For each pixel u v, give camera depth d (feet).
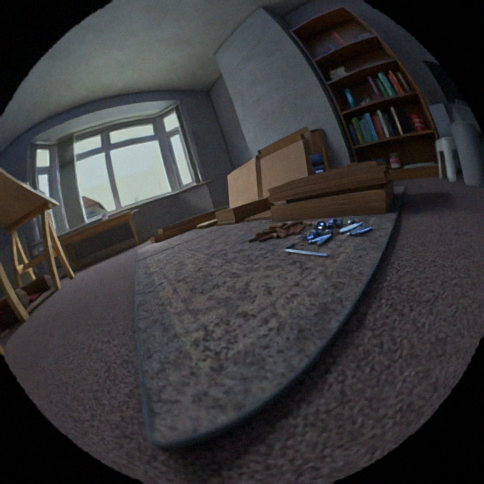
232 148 9.090
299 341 0.396
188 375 0.364
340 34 2.206
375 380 0.201
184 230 4.937
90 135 6.413
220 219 3.706
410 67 1.266
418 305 0.303
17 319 0.759
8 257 2.620
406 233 0.722
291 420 0.201
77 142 6.020
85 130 5.897
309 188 1.707
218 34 3.988
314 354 0.330
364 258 0.662
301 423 0.186
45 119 3.352
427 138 2.207
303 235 1.171
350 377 0.245
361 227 0.979
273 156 5.296
